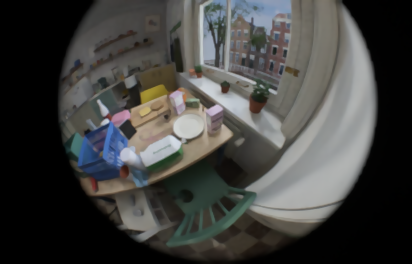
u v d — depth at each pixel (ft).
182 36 3.103
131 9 2.032
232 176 2.774
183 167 1.151
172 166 1.109
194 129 1.774
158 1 2.977
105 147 0.498
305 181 0.226
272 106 1.787
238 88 2.450
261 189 0.714
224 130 1.799
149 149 0.925
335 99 0.312
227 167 3.111
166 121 1.889
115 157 0.628
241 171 2.930
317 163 0.238
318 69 0.583
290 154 0.831
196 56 3.640
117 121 1.393
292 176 0.413
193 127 1.816
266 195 0.488
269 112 1.772
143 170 0.804
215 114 1.431
